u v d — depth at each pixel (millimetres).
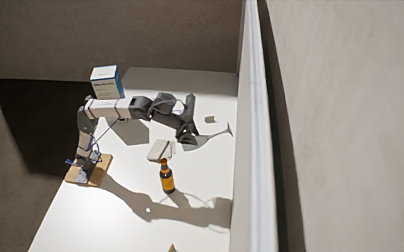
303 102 555
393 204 215
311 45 519
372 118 271
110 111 889
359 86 306
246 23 1191
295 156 583
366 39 291
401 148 214
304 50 571
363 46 298
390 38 239
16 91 3027
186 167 1250
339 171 345
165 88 1703
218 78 1781
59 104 2821
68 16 2474
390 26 238
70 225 1026
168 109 853
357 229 275
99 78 1225
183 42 2569
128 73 1838
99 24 2515
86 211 1076
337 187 345
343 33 360
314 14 504
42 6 2406
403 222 197
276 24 979
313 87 493
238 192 788
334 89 388
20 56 2929
